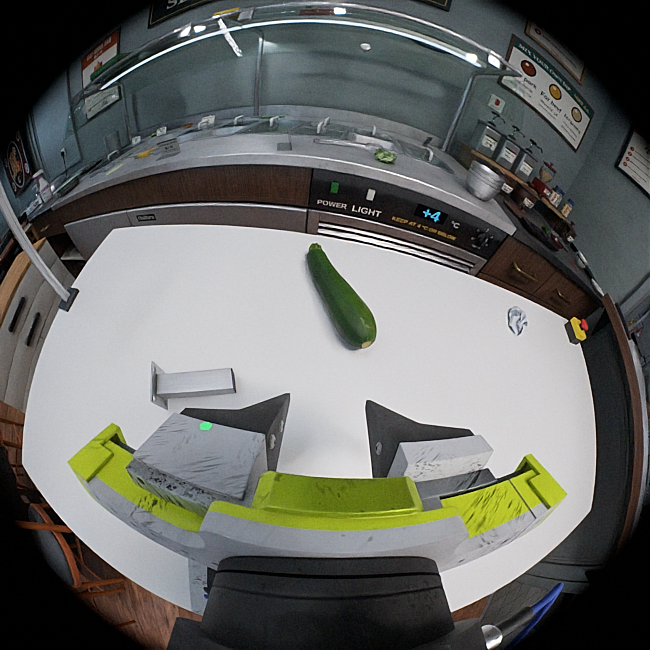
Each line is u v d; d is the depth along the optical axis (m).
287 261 0.374
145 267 0.332
